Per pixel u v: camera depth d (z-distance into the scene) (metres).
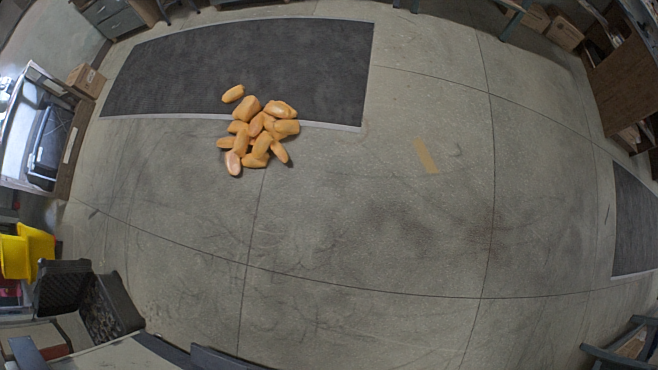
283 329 0.775
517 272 0.744
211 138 0.919
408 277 0.781
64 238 0.916
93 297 0.689
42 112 0.691
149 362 0.539
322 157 0.872
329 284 0.795
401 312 0.761
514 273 0.744
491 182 0.814
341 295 0.786
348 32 0.971
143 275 0.839
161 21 1.148
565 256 0.724
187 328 0.790
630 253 0.626
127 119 0.995
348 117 0.891
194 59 1.015
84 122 1.001
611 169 0.754
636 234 0.635
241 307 0.797
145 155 0.938
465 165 0.833
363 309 0.772
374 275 0.791
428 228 0.805
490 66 0.905
